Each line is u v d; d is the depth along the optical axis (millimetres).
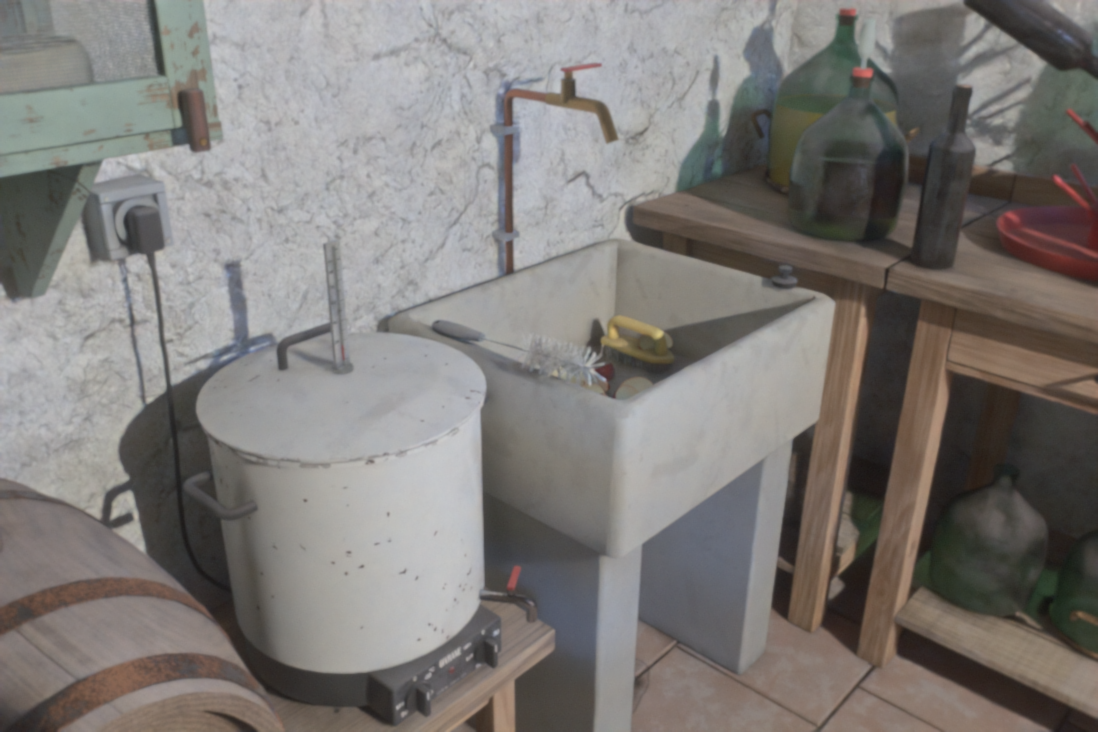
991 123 2088
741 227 1885
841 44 2001
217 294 1379
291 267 1465
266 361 1326
